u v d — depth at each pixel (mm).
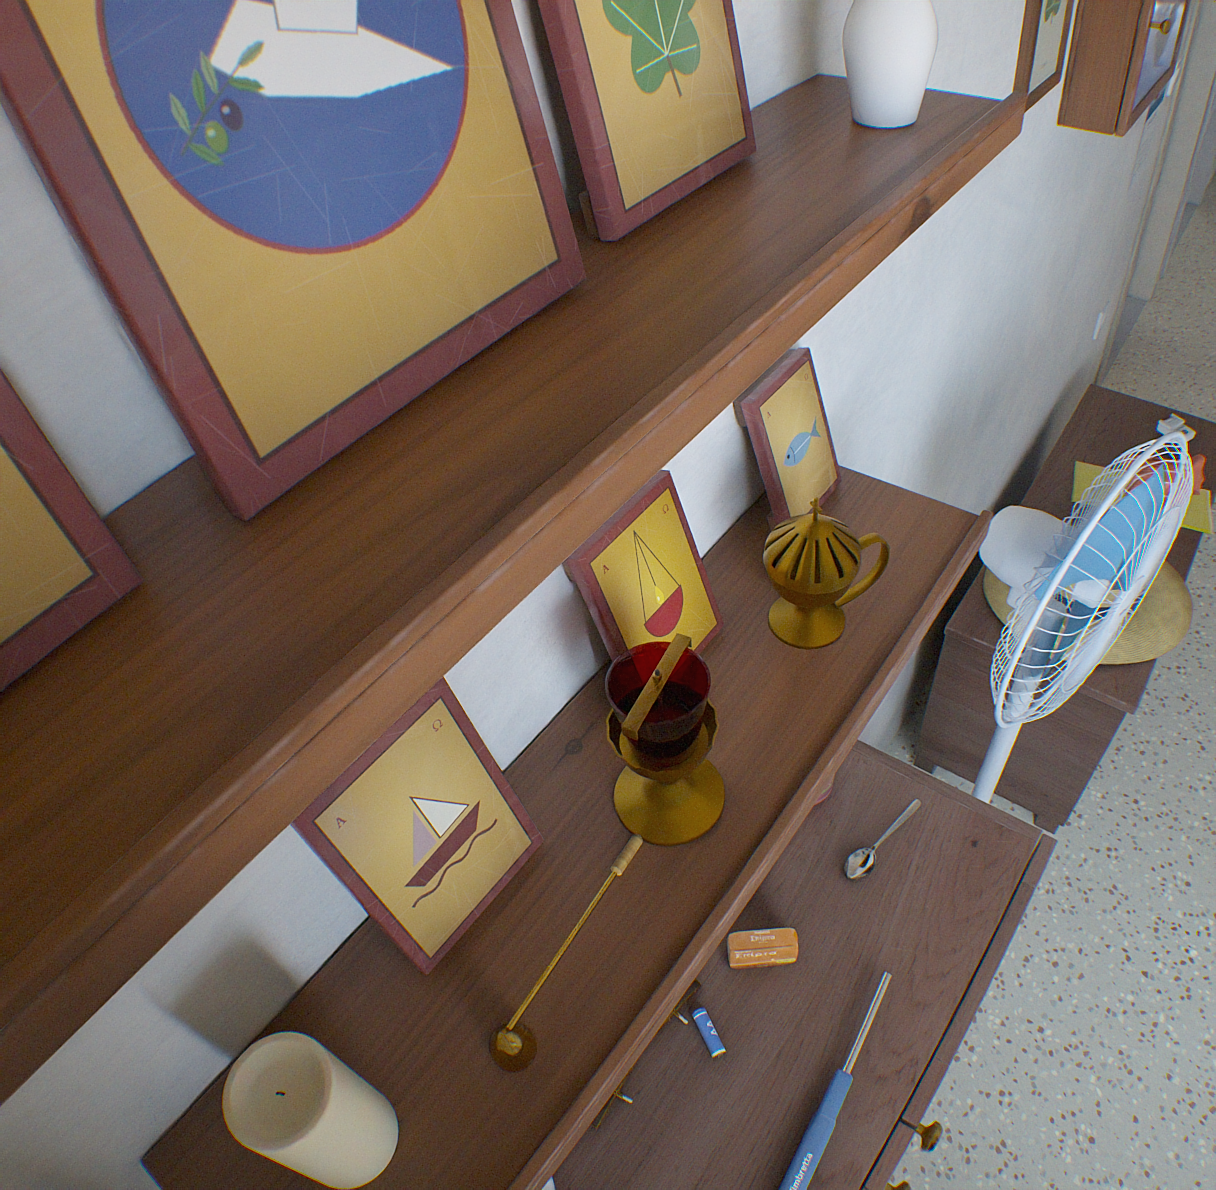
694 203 472
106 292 260
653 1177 777
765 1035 858
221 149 266
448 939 557
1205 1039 1521
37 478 258
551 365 369
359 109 299
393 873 516
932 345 1126
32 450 255
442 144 330
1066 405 2399
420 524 306
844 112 558
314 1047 424
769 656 709
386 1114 476
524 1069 510
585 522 316
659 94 432
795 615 718
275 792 241
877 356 971
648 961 549
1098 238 1880
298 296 303
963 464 1550
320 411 322
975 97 564
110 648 280
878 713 1798
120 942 214
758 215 453
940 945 899
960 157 484
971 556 775
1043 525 1057
